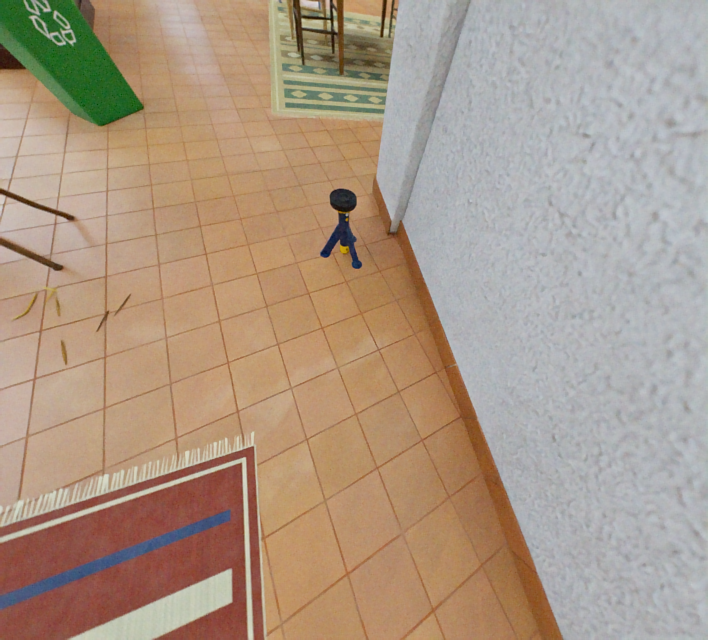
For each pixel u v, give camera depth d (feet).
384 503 2.066
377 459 2.213
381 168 3.418
